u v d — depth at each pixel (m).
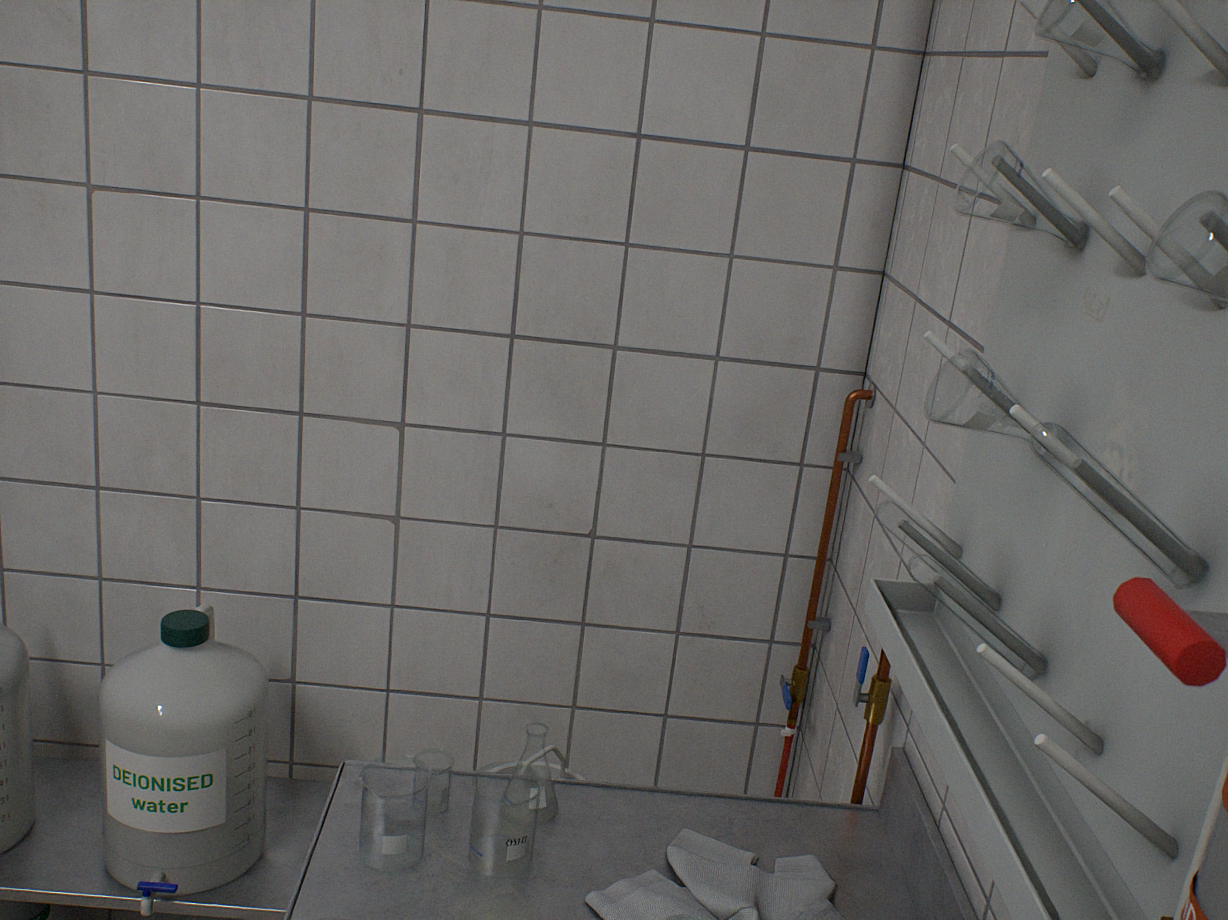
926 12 1.584
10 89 1.598
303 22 1.577
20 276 1.679
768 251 1.684
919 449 1.446
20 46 1.581
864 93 1.618
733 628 1.873
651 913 1.183
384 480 1.786
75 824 1.717
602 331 1.717
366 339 1.716
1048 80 1.117
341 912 1.157
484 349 1.723
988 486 1.165
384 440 1.765
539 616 1.862
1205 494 0.776
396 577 1.838
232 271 1.681
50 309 1.695
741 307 1.709
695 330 1.719
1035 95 1.183
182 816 1.559
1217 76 0.814
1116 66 0.974
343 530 1.810
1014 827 0.944
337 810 1.305
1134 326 0.897
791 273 1.694
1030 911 0.812
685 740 1.938
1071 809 0.938
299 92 1.606
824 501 1.807
